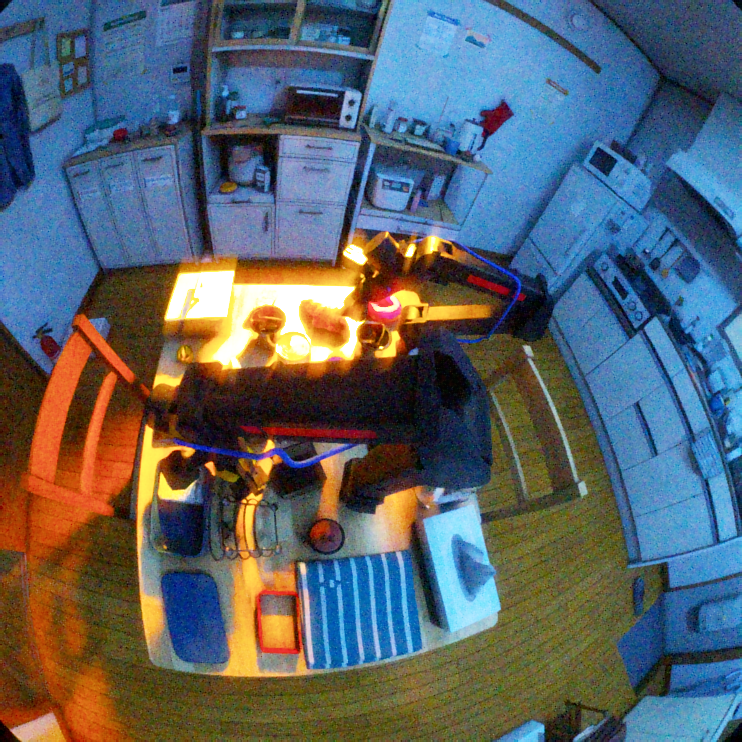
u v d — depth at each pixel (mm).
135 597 705
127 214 1181
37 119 393
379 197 1533
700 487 854
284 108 1255
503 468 1415
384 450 330
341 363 215
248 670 311
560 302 1996
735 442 704
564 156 1624
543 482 1416
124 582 721
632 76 882
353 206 1653
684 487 959
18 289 680
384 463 317
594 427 1709
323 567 441
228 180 1422
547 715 638
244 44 731
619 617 987
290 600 408
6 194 417
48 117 456
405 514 541
